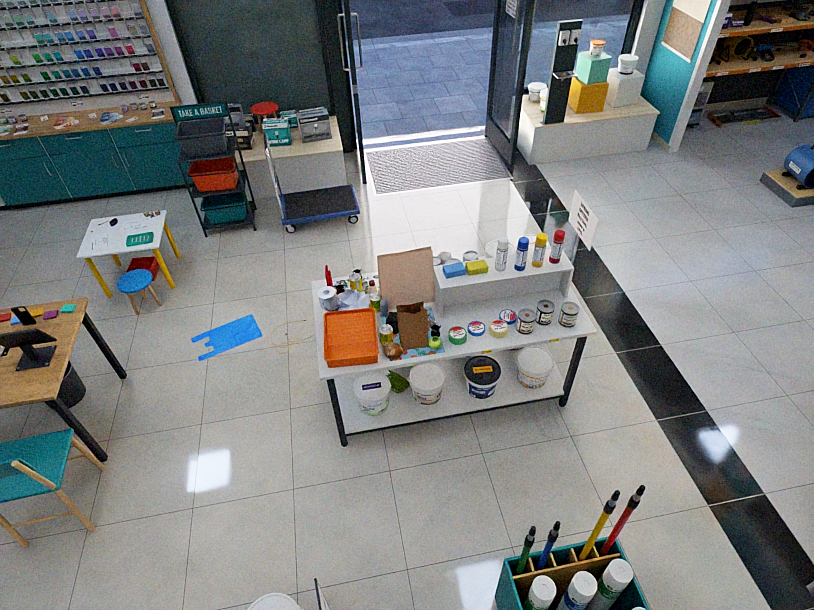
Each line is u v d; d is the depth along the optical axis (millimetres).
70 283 4670
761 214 5124
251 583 2891
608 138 5823
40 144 5054
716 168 5725
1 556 3026
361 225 5163
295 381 3850
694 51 5339
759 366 3839
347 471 3342
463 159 5986
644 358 3917
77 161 5231
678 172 5688
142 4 4721
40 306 3381
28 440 3030
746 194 5367
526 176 5708
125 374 3906
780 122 6414
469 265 3073
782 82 6578
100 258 4906
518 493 3212
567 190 5499
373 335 3055
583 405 3643
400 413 3445
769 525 3039
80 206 5519
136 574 2939
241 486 3289
